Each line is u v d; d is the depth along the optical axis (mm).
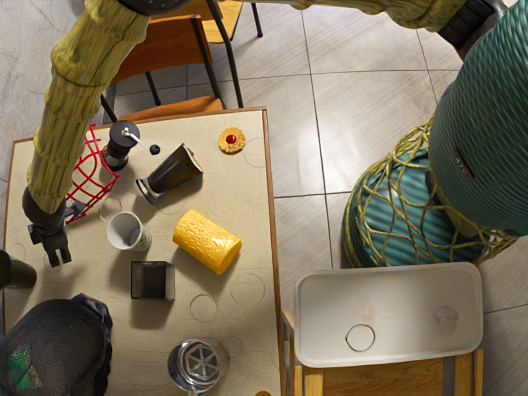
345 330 886
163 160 1015
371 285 907
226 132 1013
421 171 1509
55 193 646
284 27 1973
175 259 950
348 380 1024
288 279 1661
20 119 1130
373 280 910
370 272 906
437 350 856
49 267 965
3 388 628
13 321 933
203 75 1929
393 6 538
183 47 1173
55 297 944
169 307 922
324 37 1943
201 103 1384
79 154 607
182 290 931
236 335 897
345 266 1658
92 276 952
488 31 562
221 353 813
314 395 861
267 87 1887
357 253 1505
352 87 1861
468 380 837
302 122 1830
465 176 683
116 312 926
